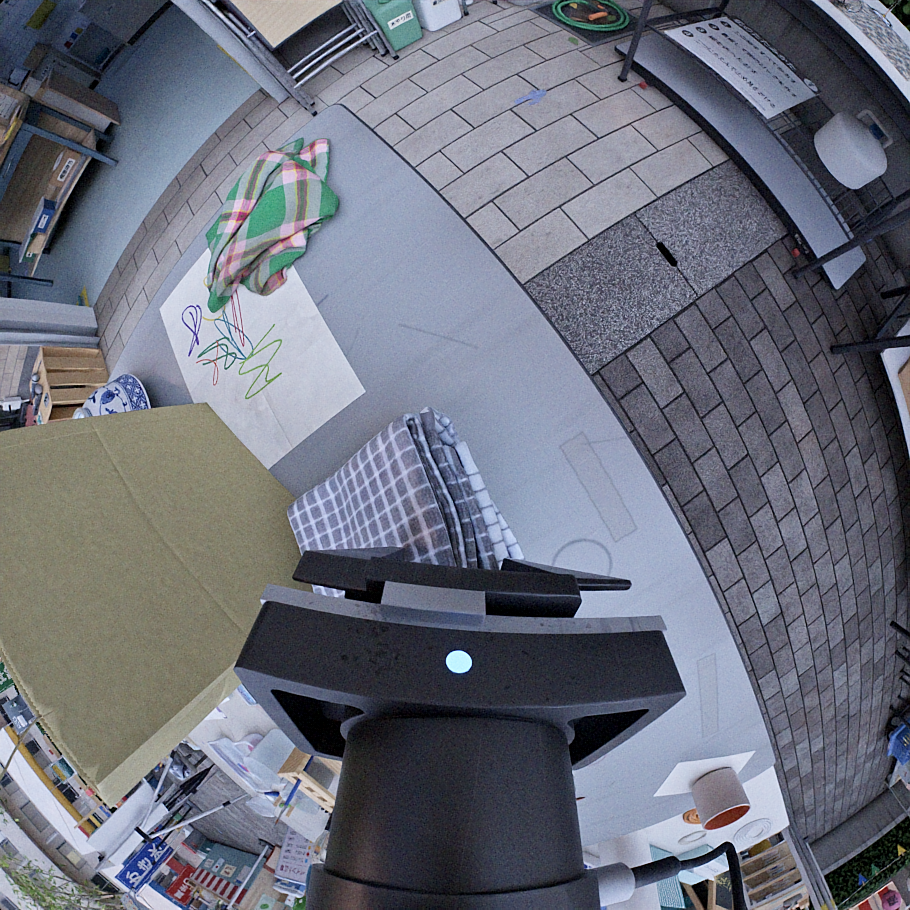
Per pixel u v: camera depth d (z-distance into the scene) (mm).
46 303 990
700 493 977
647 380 958
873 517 839
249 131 1019
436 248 298
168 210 1140
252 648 59
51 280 1394
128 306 1253
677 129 782
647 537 306
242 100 995
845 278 687
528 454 313
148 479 227
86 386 1383
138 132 1113
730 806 256
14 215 886
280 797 495
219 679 173
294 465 354
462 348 309
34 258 1167
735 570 985
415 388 321
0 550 90
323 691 56
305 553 85
